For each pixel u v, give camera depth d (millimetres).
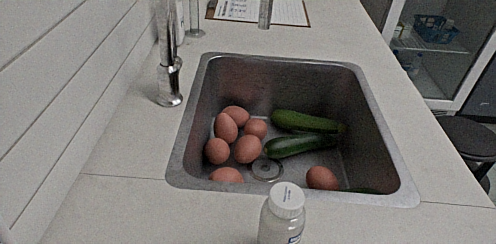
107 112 608
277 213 360
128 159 549
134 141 583
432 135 651
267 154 791
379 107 714
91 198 485
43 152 422
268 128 908
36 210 418
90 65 528
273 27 1007
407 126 668
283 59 851
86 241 433
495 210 520
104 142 576
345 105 858
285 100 911
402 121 680
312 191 520
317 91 891
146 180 517
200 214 475
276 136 885
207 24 991
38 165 414
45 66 411
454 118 1578
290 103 915
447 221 496
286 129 910
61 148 463
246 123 830
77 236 438
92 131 554
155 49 849
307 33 989
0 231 281
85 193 491
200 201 493
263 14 560
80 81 500
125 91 690
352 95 818
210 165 787
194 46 877
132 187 505
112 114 632
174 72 632
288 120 876
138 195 494
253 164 799
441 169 580
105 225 453
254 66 858
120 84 660
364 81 790
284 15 1072
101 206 476
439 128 670
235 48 885
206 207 485
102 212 468
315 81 875
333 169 804
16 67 361
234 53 859
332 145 863
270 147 783
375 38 989
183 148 574
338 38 974
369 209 503
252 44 910
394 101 735
